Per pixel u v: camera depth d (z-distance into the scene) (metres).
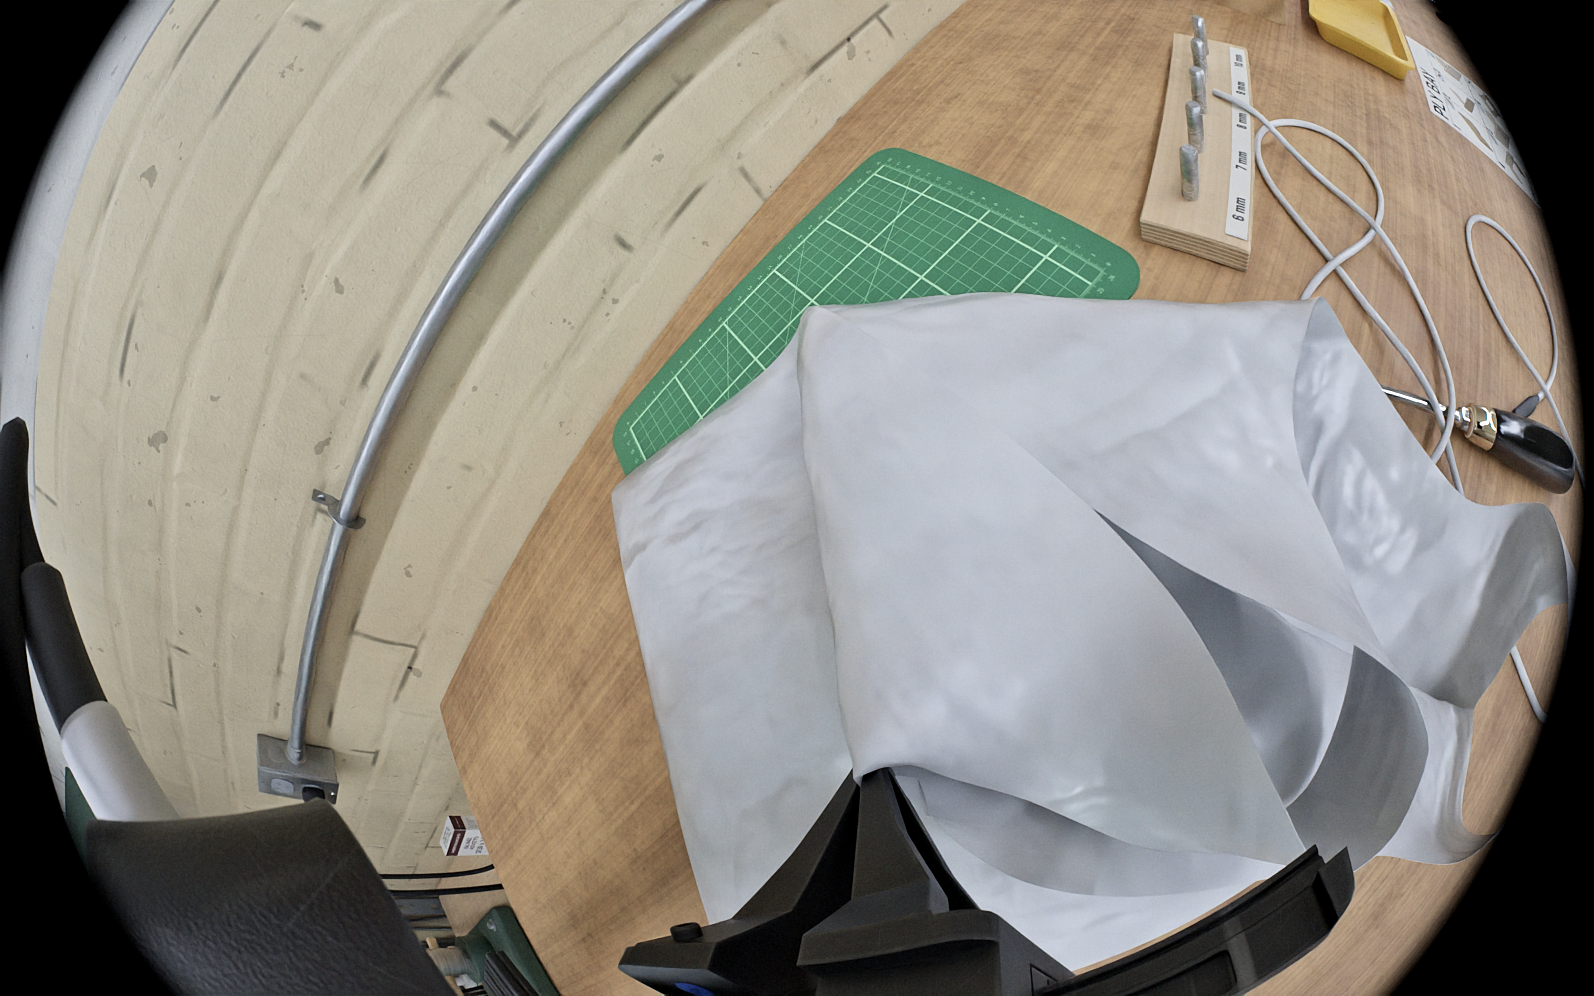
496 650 0.394
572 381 0.377
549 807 0.301
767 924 0.073
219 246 0.154
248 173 0.146
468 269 0.263
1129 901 0.108
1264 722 0.090
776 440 0.280
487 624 0.416
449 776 0.505
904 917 0.052
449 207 0.254
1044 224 0.237
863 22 0.329
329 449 0.273
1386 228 0.107
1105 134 0.230
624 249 0.346
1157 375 0.130
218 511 0.219
